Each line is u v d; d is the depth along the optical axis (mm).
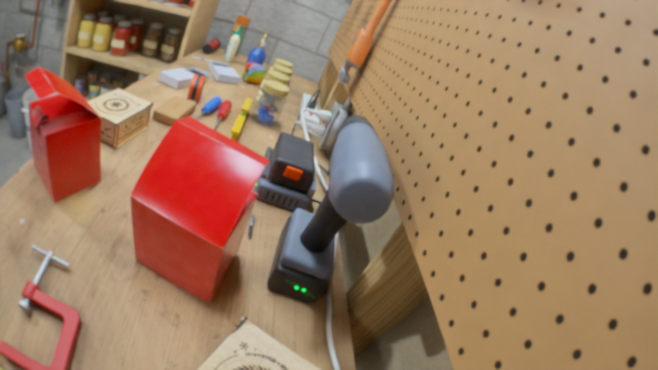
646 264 70
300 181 510
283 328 336
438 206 256
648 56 77
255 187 548
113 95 477
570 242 122
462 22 294
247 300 348
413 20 441
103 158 409
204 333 283
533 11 182
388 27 559
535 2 179
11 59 1027
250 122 762
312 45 1359
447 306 201
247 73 989
